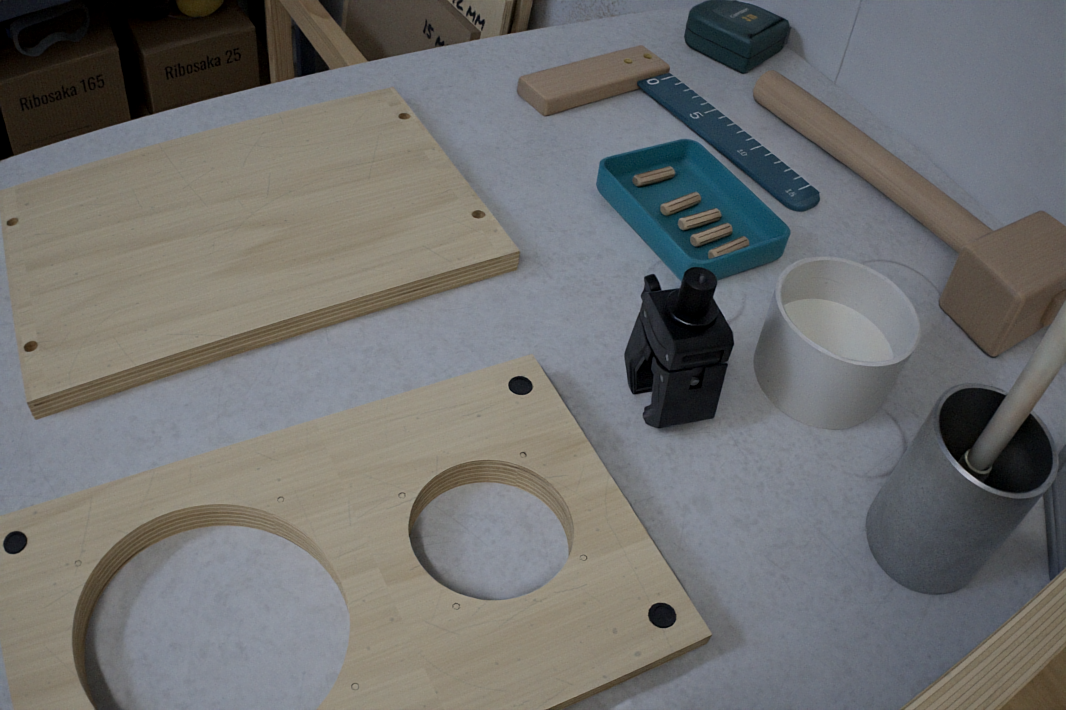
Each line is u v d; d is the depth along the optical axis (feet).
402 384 1.564
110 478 1.379
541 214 1.896
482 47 2.337
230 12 5.528
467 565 1.349
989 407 1.321
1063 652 0.909
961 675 0.612
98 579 1.229
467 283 1.734
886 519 1.363
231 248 1.677
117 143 1.951
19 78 4.771
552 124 2.121
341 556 1.271
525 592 1.328
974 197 2.140
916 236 1.988
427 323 1.663
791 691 1.254
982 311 1.713
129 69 5.991
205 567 1.299
